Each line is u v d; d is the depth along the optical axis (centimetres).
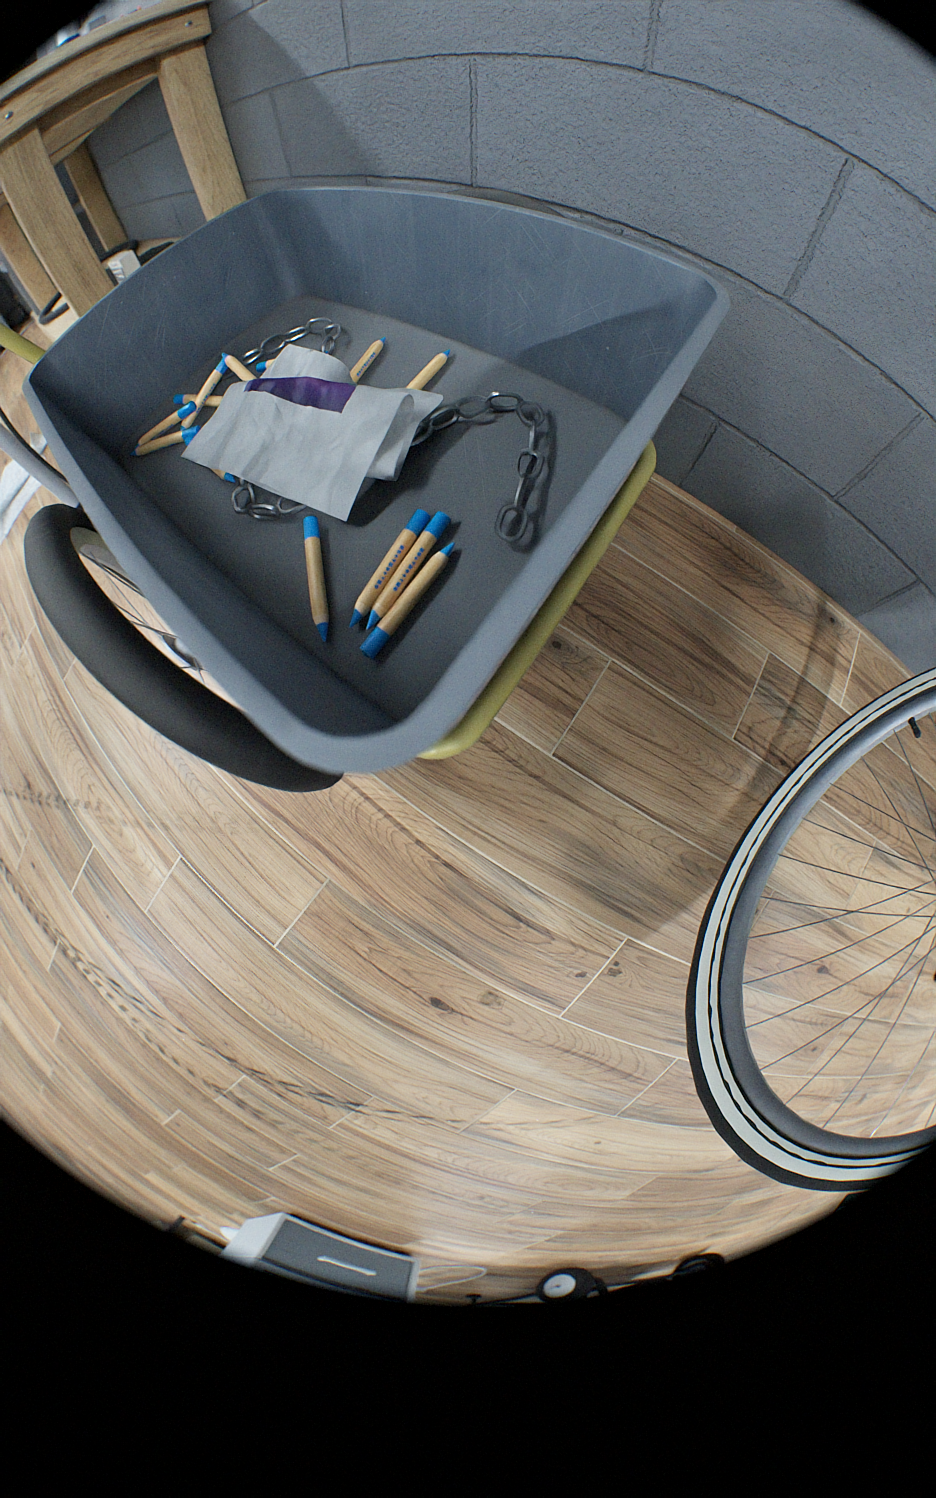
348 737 15.9
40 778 48.5
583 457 42.7
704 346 22.4
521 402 43.3
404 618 36.2
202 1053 33.2
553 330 40.2
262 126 37.5
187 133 33.1
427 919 45.7
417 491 41.4
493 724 54.7
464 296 42.4
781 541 60.1
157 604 16.7
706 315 23.9
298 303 55.1
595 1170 24.4
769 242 27.4
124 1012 33.6
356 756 14.6
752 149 19.4
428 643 36.1
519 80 23.3
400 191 33.1
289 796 51.0
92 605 19.4
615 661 57.4
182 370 47.9
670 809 50.2
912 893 39.9
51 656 56.8
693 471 62.2
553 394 45.9
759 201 24.1
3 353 110.0
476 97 27.1
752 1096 15.2
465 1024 39.7
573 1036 38.5
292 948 43.2
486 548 39.1
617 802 50.9
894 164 10.2
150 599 16.8
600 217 36.5
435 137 34.5
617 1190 20.2
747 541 63.9
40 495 70.7
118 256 54.9
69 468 20.3
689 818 49.7
